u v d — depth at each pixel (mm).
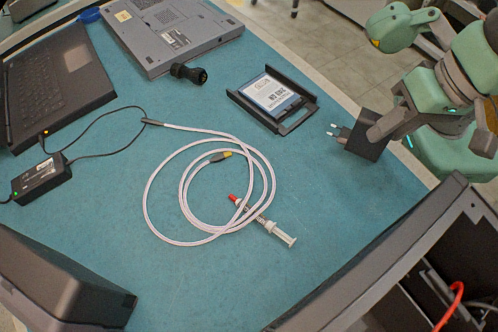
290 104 497
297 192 431
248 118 499
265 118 473
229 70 560
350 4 1940
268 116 492
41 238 391
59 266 229
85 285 229
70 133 489
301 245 391
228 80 546
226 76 552
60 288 217
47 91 512
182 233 400
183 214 414
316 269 375
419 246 206
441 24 287
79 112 495
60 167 420
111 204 421
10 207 415
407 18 305
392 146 474
